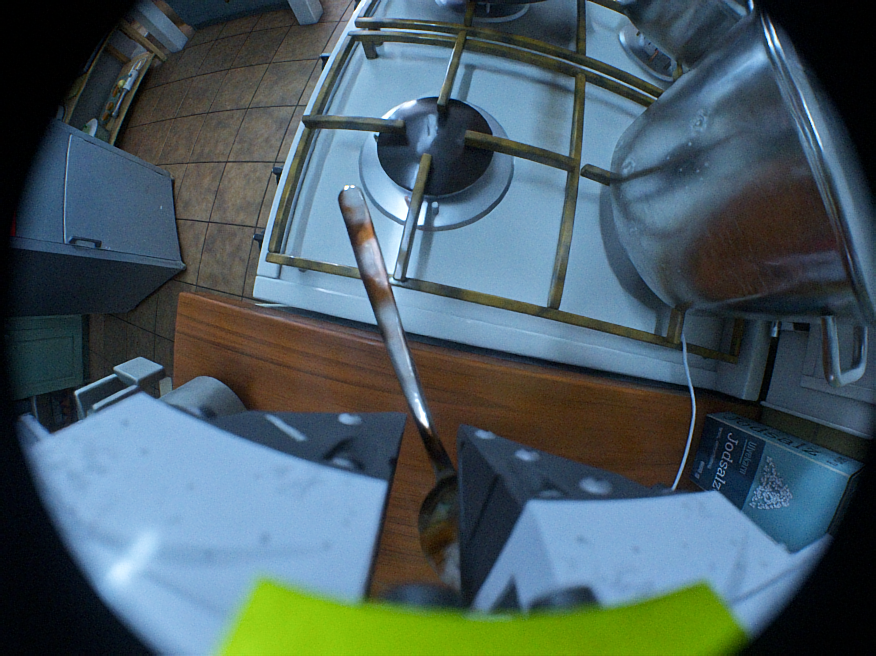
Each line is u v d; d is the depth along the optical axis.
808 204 0.053
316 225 0.236
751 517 0.120
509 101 0.230
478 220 0.236
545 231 0.237
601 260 0.239
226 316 0.190
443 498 0.088
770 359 0.203
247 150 1.066
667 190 0.127
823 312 0.070
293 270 0.237
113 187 0.661
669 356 0.244
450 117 0.202
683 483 0.201
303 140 0.198
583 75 0.195
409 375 0.090
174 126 1.046
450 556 0.084
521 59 0.201
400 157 0.205
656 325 0.242
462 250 0.238
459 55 0.184
